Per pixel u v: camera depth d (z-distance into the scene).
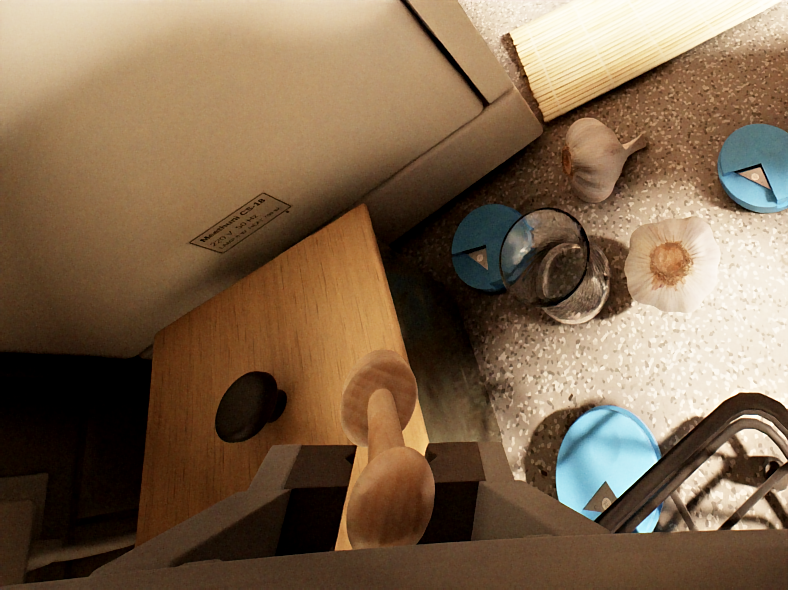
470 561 0.056
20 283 0.263
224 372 0.276
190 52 0.239
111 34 0.217
